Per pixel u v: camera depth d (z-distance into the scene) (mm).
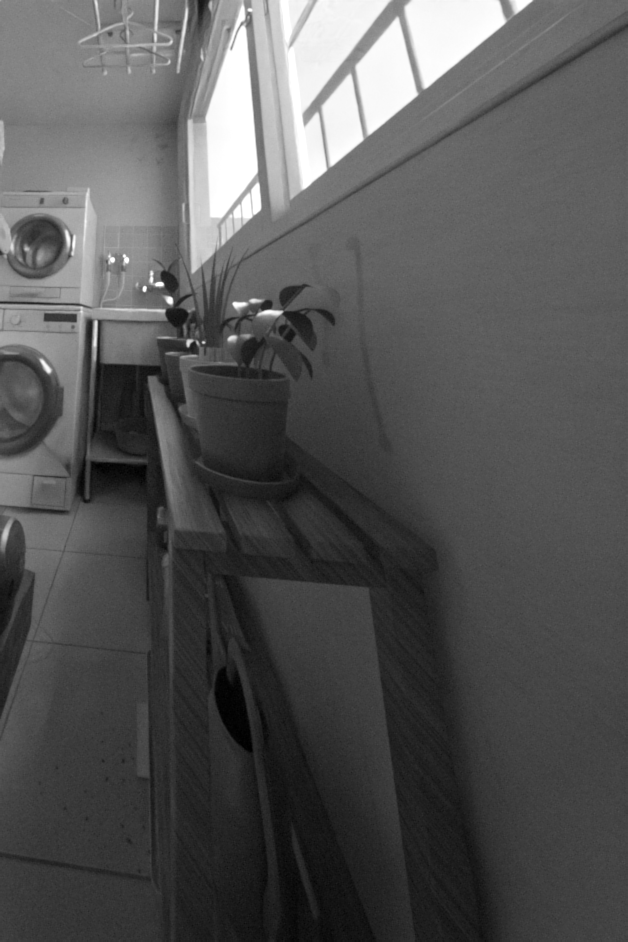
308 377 467
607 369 169
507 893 210
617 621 164
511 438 212
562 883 184
